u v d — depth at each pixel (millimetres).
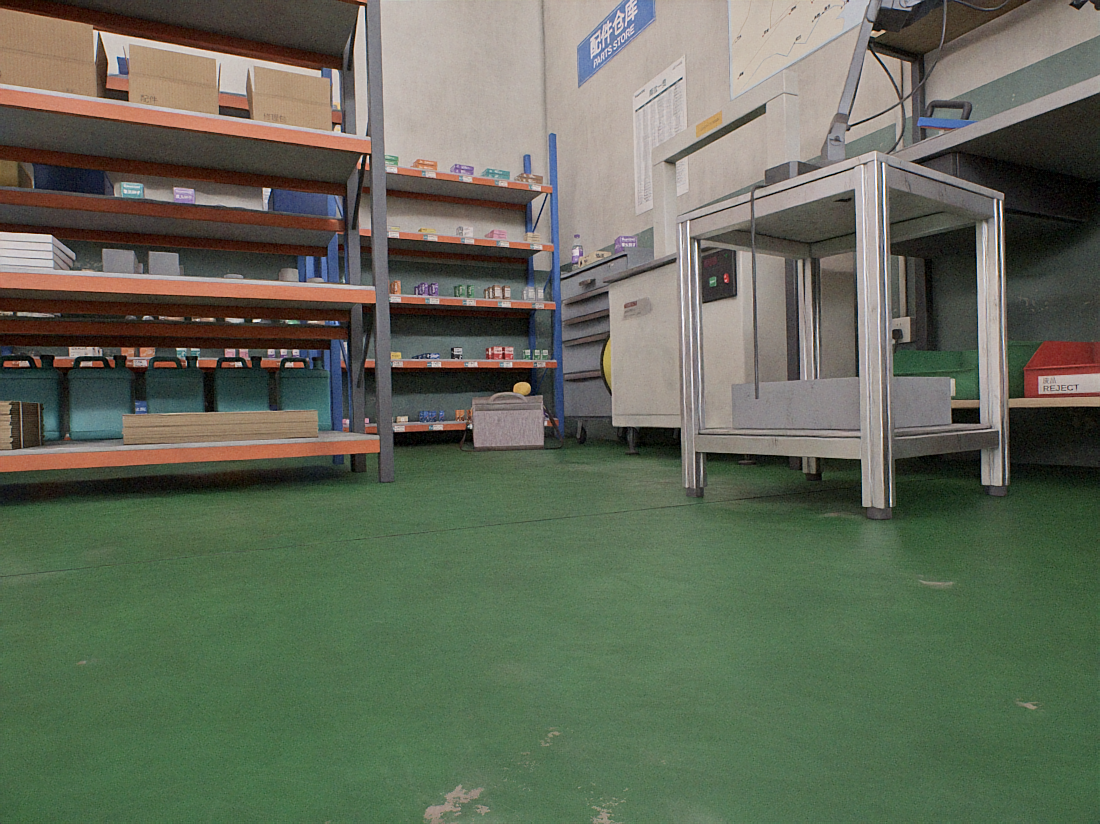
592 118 4475
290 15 2186
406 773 404
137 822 362
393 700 507
